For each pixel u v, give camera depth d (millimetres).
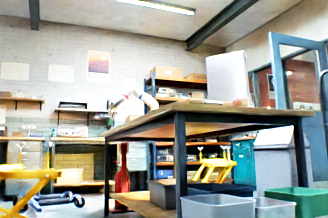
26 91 4413
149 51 5388
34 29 4600
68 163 4463
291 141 2249
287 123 1535
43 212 2842
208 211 931
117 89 5007
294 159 2234
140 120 1615
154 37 5487
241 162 4619
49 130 4444
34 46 4584
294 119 1562
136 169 4293
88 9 4405
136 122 1684
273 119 1500
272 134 2424
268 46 4887
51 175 1937
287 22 4501
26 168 3668
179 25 5034
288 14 4488
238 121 1408
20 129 4280
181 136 1265
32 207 2859
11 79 4354
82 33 4942
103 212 2839
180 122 1276
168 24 4988
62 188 4362
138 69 5234
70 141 3975
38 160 3744
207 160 3784
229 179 4973
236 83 1685
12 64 4399
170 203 1878
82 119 4678
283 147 2248
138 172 4783
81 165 4534
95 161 4632
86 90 4792
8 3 4142
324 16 3867
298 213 1091
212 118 1352
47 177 1934
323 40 3856
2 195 4023
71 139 3958
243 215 951
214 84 1754
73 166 4483
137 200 2287
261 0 4226
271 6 4402
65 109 4309
